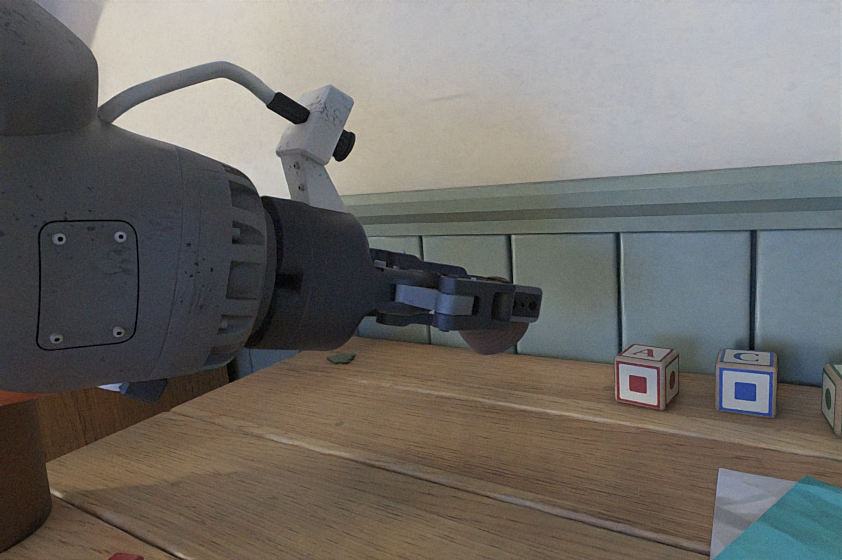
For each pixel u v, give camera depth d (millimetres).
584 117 458
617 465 314
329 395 454
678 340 446
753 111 395
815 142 380
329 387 471
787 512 258
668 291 443
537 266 498
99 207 188
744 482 285
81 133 188
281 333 254
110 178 194
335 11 570
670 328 448
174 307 207
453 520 278
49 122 172
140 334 204
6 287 169
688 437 338
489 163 512
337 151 284
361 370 506
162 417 439
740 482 285
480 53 495
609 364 481
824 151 378
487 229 513
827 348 393
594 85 449
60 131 178
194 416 438
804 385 405
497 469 321
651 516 267
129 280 195
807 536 241
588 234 468
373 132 574
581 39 447
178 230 205
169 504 315
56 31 183
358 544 266
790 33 375
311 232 256
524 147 491
